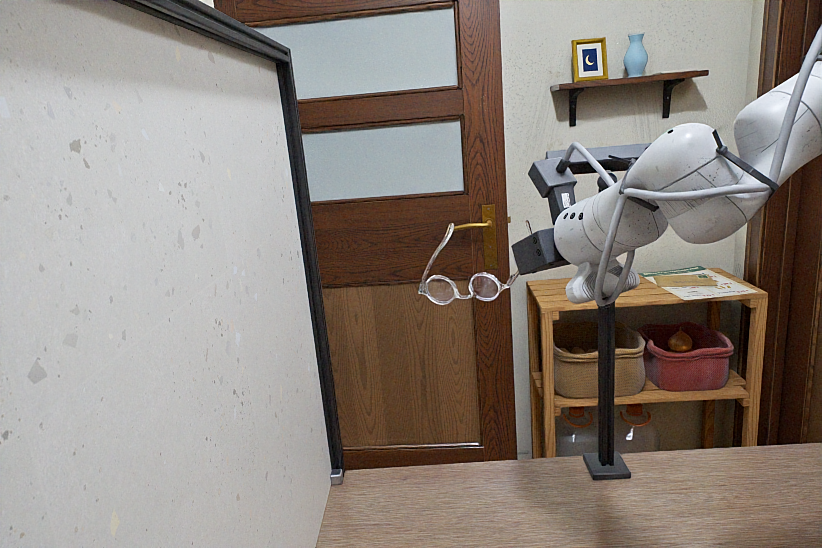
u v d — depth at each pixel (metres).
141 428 0.378
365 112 1.722
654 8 1.720
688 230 0.498
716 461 0.940
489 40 1.642
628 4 1.720
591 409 2.073
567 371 1.741
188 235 0.473
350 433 2.029
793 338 1.754
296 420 0.771
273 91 0.782
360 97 1.714
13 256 0.276
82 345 0.322
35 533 0.277
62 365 0.305
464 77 1.673
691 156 0.477
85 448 0.319
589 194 1.871
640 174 0.510
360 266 1.852
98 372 0.335
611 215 0.567
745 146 0.515
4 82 0.279
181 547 0.422
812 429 1.713
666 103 1.775
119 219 0.370
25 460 0.274
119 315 0.362
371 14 1.653
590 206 0.601
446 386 1.951
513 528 0.827
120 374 0.358
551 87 1.769
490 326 1.872
